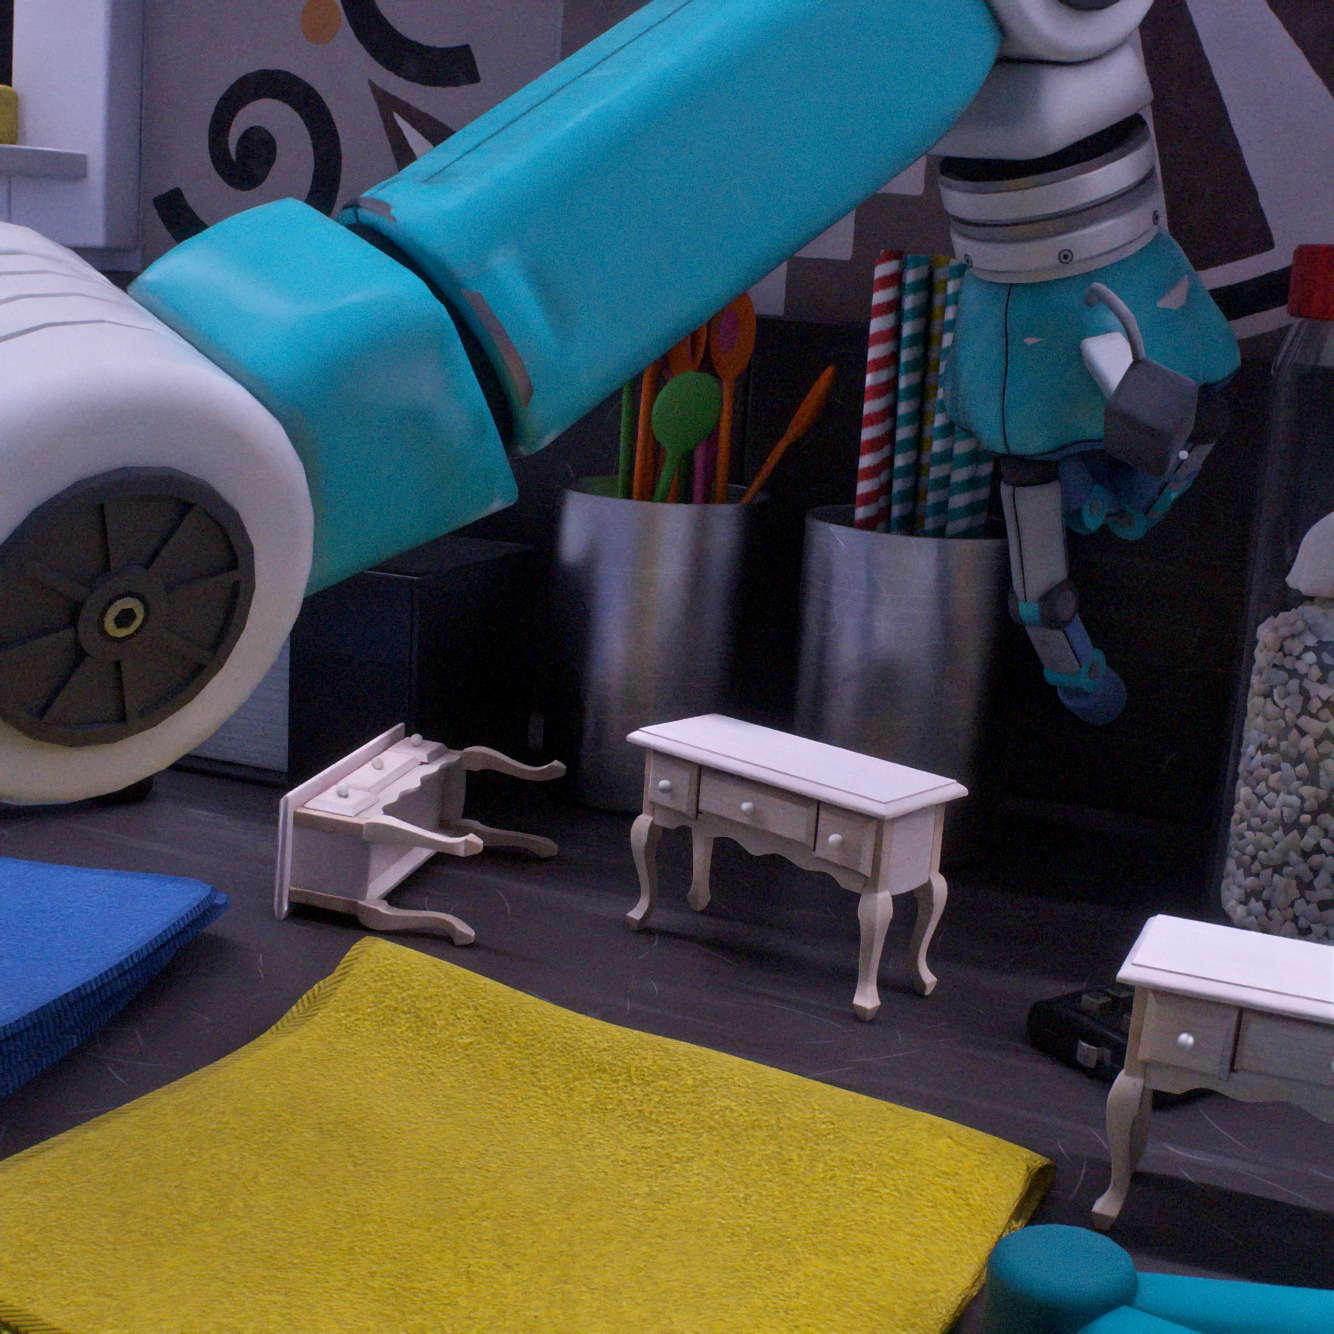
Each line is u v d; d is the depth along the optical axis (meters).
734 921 0.568
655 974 0.521
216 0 0.824
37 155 0.805
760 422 0.742
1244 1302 0.323
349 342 0.355
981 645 0.613
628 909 0.572
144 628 0.335
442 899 0.569
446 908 0.562
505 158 0.385
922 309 0.618
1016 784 0.729
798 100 0.410
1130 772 0.710
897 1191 0.381
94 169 0.836
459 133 0.417
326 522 0.372
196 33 0.831
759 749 0.525
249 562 0.345
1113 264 0.483
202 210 0.847
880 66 0.420
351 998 0.457
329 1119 0.406
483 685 0.692
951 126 0.440
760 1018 0.495
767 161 0.410
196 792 0.659
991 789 0.633
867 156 0.425
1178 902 0.612
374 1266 0.349
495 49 0.776
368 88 0.802
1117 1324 0.317
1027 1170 0.392
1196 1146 0.434
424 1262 0.352
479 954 0.527
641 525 0.642
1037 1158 0.402
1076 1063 0.475
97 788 0.352
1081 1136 0.437
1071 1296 0.318
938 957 0.548
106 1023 0.461
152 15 0.839
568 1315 0.338
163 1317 0.322
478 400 0.381
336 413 0.359
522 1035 0.440
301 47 0.811
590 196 0.388
